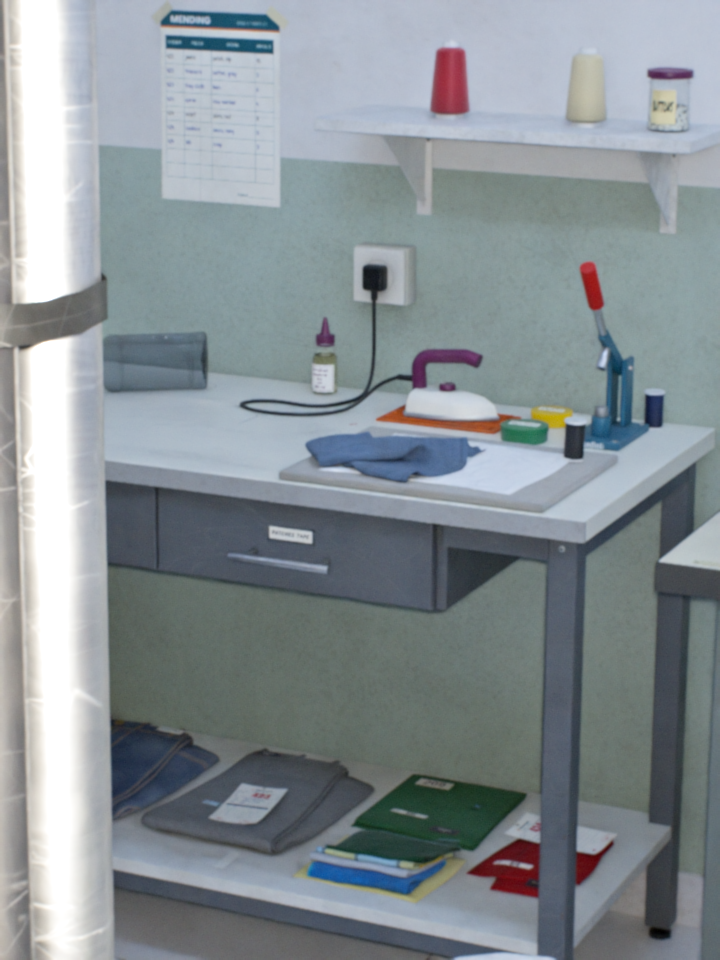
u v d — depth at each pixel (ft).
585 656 12.572
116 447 11.464
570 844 10.849
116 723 13.313
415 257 12.445
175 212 12.987
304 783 12.593
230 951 12.316
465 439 11.317
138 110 12.942
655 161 11.554
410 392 12.013
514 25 11.956
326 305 12.736
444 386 11.969
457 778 13.053
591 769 12.705
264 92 12.603
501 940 11.077
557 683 10.652
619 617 12.441
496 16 11.984
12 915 1.595
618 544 12.352
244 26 12.565
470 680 12.885
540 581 12.582
